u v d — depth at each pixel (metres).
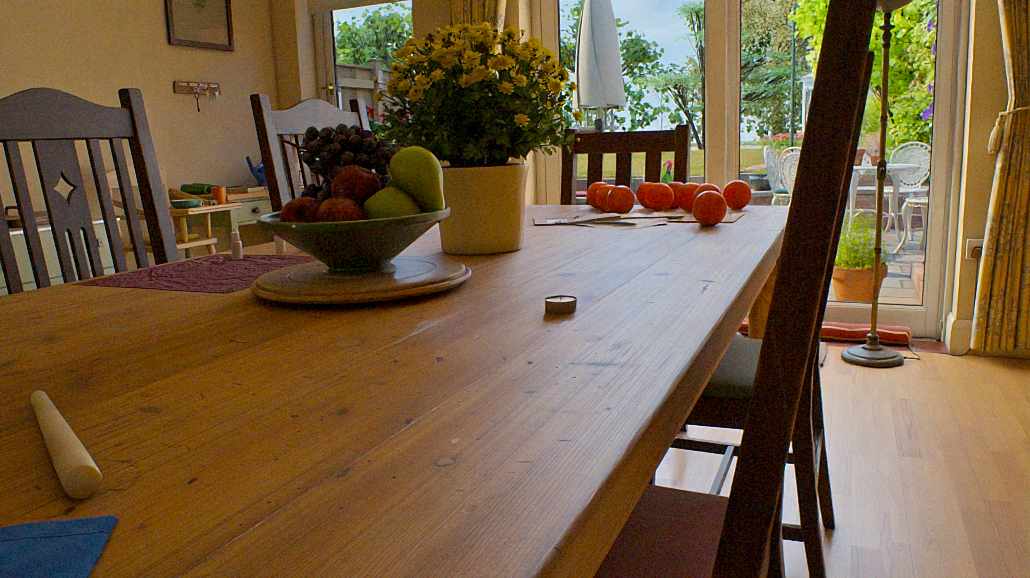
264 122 1.770
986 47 2.984
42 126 1.292
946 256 3.382
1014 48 2.834
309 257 1.434
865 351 3.162
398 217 0.962
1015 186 2.919
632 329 0.808
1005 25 2.828
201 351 0.780
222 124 4.071
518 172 1.378
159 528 0.409
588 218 1.858
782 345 0.589
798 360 0.586
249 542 0.392
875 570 1.651
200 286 1.163
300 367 0.711
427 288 0.986
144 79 3.595
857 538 1.789
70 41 3.227
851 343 3.440
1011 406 2.585
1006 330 3.026
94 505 0.438
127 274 1.310
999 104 3.003
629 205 1.999
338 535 0.397
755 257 1.250
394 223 0.959
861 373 3.022
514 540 0.387
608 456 0.486
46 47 3.127
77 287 1.202
